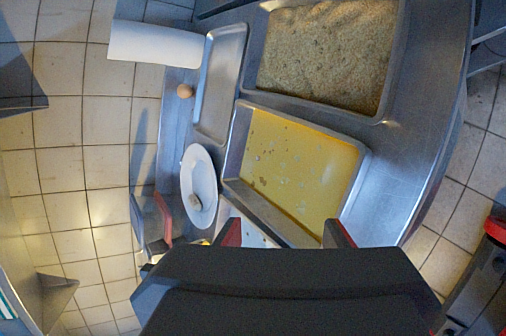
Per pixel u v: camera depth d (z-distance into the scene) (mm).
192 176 627
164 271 71
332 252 77
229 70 444
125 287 881
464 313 536
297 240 293
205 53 501
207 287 65
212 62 499
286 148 331
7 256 398
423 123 183
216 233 459
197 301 61
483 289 491
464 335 527
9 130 425
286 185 337
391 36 176
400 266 64
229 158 405
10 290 349
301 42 269
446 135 166
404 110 198
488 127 581
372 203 238
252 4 370
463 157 686
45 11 357
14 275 414
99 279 787
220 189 515
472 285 529
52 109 484
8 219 447
